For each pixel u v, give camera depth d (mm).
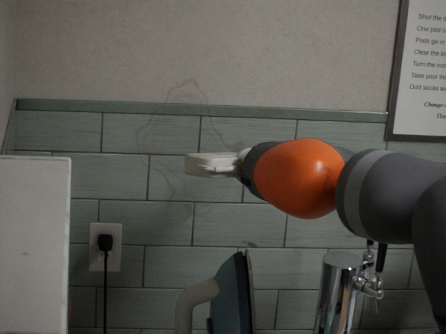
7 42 1775
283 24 2027
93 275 2165
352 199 1453
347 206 1465
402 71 2080
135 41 2001
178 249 2168
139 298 2198
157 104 2046
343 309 1907
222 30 2016
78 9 1964
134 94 2040
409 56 2070
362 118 2111
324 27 2039
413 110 2114
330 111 2097
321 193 1571
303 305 2256
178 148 2088
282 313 2256
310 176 1565
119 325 2216
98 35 1988
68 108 2025
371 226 1439
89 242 2136
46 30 1970
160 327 2231
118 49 2003
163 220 2140
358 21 2043
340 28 2044
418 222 1281
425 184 1406
